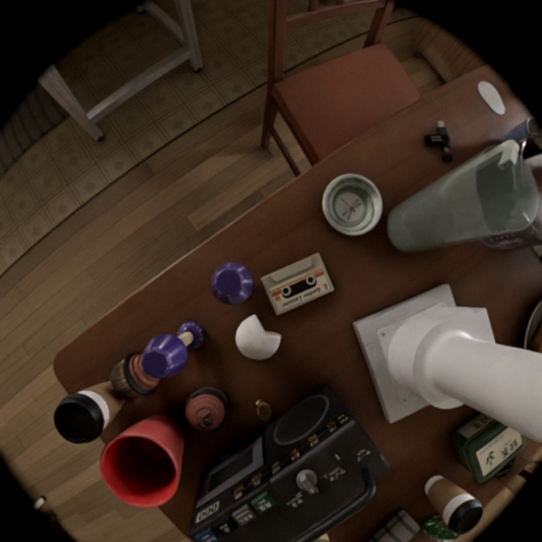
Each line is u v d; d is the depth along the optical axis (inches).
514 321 18.28
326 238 17.30
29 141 41.32
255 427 17.01
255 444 15.49
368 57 28.42
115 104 38.29
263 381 17.04
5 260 41.57
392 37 46.22
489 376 9.96
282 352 17.12
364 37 45.81
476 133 18.08
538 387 7.67
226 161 44.15
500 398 9.21
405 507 17.74
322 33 45.26
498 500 48.11
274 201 17.07
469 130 18.04
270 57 25.27
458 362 11.88
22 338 41.83
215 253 16.83
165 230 43.51
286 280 16.70
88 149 42.56
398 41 46.30
